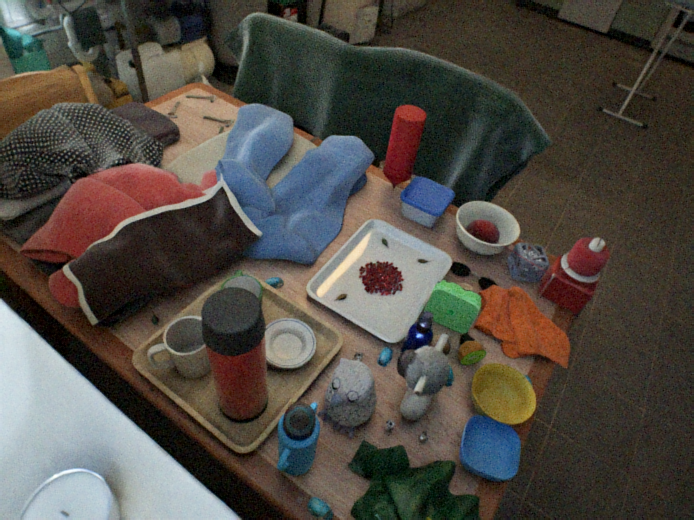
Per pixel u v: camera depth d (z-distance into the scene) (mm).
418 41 3896
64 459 216
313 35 1392
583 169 2786
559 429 1589
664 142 3172
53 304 885
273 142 1106
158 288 851
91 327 861
